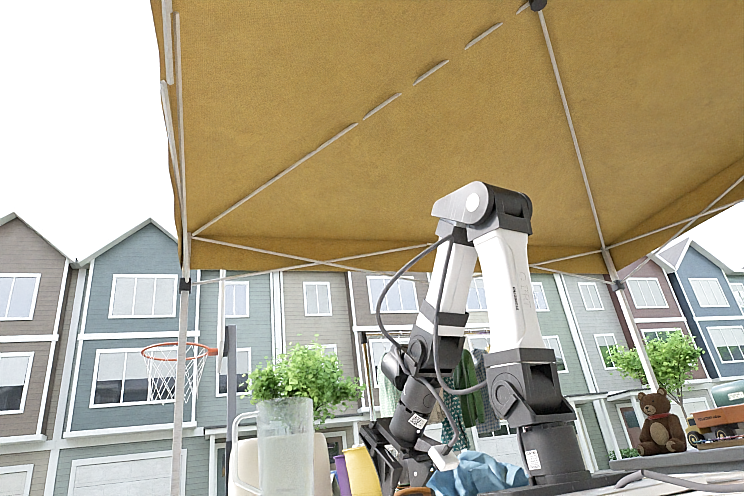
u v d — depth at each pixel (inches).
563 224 128.32
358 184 102.63
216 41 63.04
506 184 110.83
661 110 94.85
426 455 31.00
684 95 91.01
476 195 26.97
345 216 109.38
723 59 83.74
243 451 49.36
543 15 85.02
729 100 90.74
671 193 116.62
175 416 86.60
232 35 62.93
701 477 20.37
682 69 86.44
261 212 104.15
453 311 29.73
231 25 61.54
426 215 113.86
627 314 129.57
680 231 116.40
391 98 88.95
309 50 69.41
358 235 115.65
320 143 93.13
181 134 69.26
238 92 72.37
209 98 71.67
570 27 85.23
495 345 25.22
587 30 84.68
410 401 30.81
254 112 77.59
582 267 134.55
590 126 102.97
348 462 40.10
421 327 30.43
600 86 93.41
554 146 106.86
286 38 66.05
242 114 77.07
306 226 109.84
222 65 66.83
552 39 88.45
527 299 25.32
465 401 99.46
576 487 20.78
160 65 55.25
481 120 96.00
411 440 31.13
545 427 22.43
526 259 26.45
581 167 111.96
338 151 96.44
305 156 94.24
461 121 95.34
